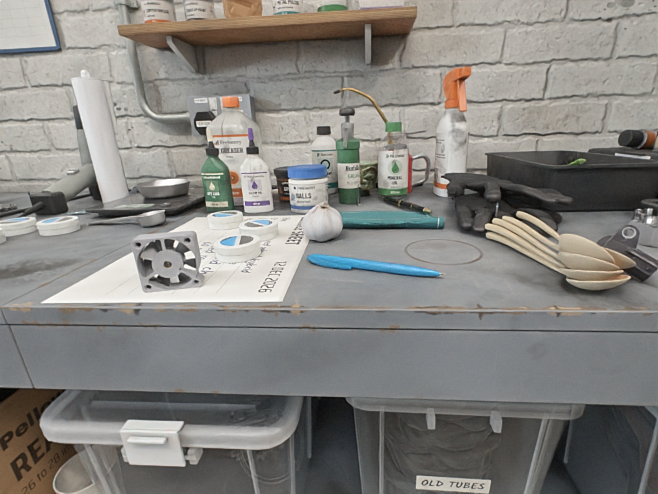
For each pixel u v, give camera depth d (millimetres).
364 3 664
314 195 564
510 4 709
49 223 493
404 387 287
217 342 287
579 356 266
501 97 766
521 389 279
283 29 673
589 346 262
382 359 280
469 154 810
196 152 859
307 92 794
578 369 269
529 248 344
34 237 491
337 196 710
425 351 275
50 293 311
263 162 574
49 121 862
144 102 804
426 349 274
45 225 489
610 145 783
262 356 288
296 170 553
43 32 787
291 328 277
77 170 691
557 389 277
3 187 930
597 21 708
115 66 806
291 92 797
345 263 340
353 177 615
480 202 506
